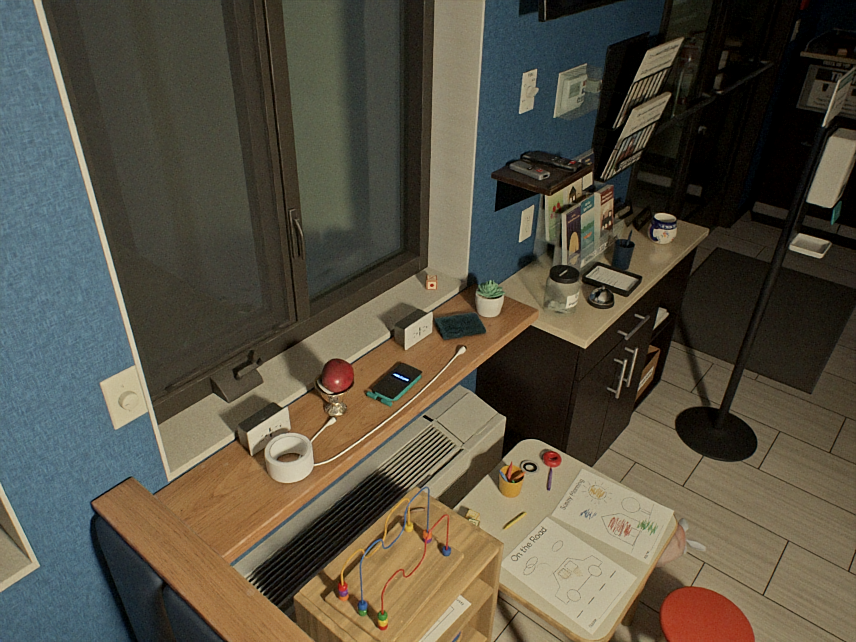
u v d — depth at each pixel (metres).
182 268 1.449
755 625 2.169
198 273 1.487
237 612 1.100
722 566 2.351
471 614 1.625
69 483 1.240
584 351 2.030
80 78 1.144
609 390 2.363
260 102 1.473
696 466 2.740
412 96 1.857
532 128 2.052
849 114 3.968
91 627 1.417
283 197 1.593
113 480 1.316
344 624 1.428
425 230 2.081
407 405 1.644
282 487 1.425
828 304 3.755
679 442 2.853
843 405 3.062
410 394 1.678
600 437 2.548
